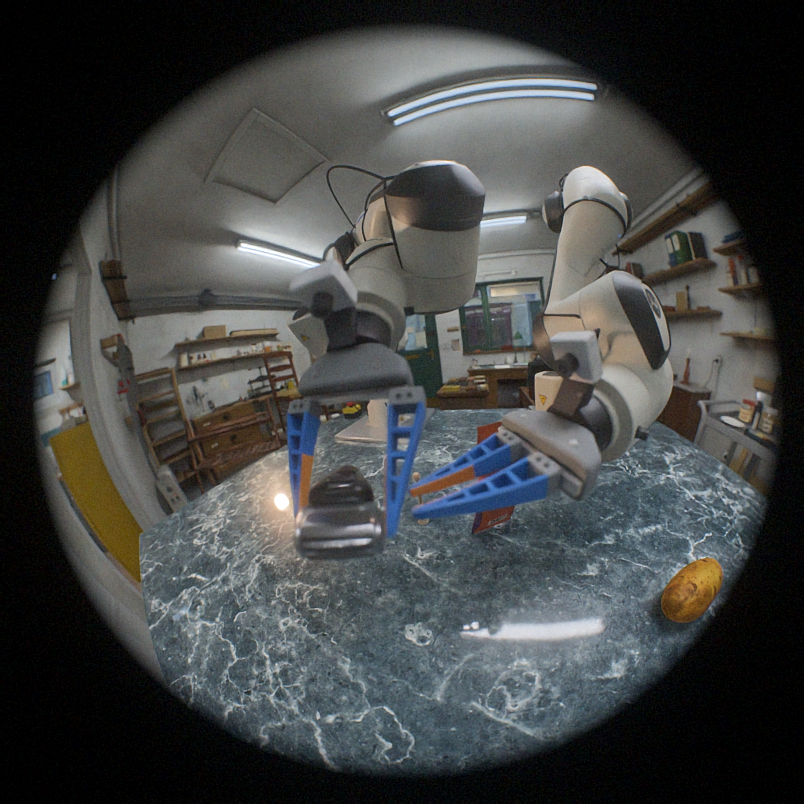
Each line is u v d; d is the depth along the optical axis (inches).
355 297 4.91
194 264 39.82
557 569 6.04
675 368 31.59
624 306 3.77
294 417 5.91
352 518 3.92
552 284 8.79
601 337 5.17
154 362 45.28
